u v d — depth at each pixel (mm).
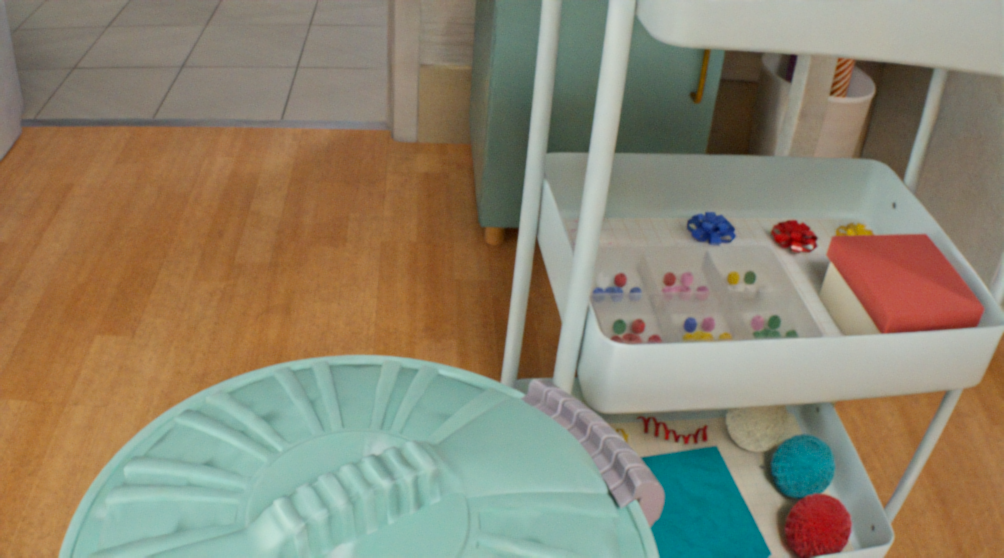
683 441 1083
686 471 1014
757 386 685
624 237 903
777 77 1410
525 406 619
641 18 545
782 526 963
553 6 750
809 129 1154
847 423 1218
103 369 1336
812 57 1093
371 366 671
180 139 1938
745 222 926
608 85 579
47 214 1695
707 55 1284
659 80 1353
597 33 1316
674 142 1414
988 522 1026
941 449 1156
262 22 2520
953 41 507
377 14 2565
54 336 1398
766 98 1457
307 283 1512
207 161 1856
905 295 705
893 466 1140
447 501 528
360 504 498
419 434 586
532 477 551
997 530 1009
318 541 492
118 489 568
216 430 595
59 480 1154
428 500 525
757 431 1023
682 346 658
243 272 1538
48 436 1219
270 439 580
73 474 1163
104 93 2144
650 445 1080
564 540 523
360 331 1410
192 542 513
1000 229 1264
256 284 1510
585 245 654
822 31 509
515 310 946
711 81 1346
